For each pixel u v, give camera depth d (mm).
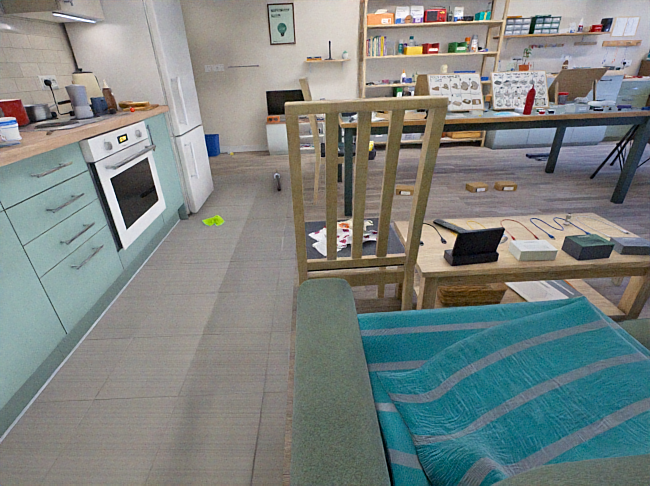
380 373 795
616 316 1412
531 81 2652
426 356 843
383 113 2760
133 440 1138
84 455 1098
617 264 1254
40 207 1291
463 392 740
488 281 1318
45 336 1286
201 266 2138
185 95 2675
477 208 2792
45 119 1781
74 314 1446
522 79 2657
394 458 590
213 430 1160
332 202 1081
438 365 809
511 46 4485
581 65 4614
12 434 1170
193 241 2454
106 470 1054
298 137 911
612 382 746
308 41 4397
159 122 2360
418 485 568
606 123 2484
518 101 2643
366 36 4061
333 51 4459
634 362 795
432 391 745
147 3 2157
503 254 1331
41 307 1273
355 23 4318
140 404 1261
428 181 1030
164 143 2429
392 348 869
